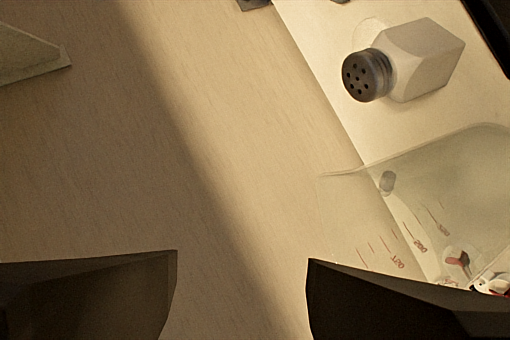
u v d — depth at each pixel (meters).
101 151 0.460
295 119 0.544
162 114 0.493
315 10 0.511
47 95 0.461
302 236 0.498
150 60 0.510
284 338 0.456
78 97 0.470
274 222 0.493
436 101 0.416
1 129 0.436
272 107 0.539
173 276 0.126
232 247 0.470
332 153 0.544
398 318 0.072
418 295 0.070
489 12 0.335
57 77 0.470
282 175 0.514
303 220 0.504
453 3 0.364
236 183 0.494
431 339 0.062
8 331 0.053
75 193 0.439
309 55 0.550
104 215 0.441
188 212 0.467
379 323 0.079
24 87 0.456
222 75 0.532
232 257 0.466
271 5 0.590
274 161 0.517
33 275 0.065
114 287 0.085
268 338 0.451
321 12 0.504
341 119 0.543
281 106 0.543
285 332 0.458
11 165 0.428
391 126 0.477
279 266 0.479
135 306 0.096
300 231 0.499
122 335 0.090
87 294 0.074
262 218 0.490
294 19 0.549
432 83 0.379
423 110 0.433
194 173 0.483
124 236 0.440
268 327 0.454
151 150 0.477
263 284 0.467
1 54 0.420
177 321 0.430
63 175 0.441
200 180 0.483
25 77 0.456
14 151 0.433
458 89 0.390
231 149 0.505
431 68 0.360
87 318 0.075
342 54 0.501
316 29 0.522
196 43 0.536
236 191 0.491
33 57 0.450
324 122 0.555
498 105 0.363
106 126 0.470
